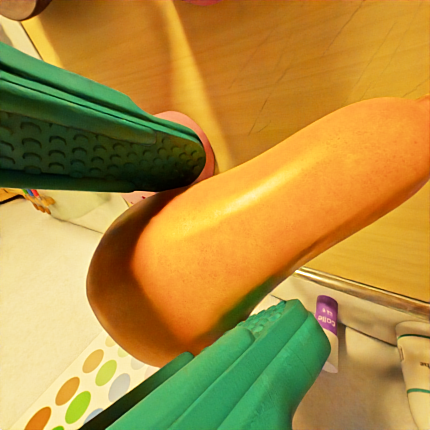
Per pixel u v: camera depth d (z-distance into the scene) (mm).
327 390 244
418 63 120
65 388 293
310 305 296
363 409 229
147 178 70
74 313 395
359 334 283
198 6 156
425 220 162
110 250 59
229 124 194
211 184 60
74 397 283
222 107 188
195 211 55
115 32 201
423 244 173
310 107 154
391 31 119
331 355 216
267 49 148
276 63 150
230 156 214
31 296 454
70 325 375
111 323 56
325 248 52
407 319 226
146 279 52
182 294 51
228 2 146
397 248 185
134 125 53
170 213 58
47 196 621
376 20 119
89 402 275
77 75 51
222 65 168
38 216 806
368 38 124
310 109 155
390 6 115
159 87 210
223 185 56
